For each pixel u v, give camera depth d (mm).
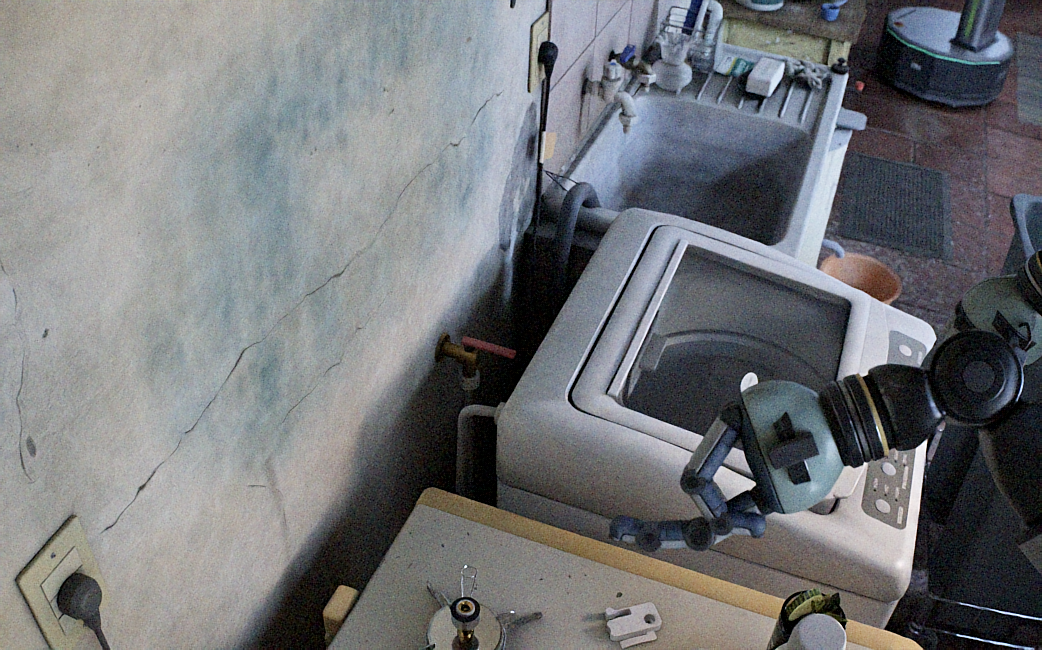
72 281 721
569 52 1727
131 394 828
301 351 1108
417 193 1297
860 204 3511
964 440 2077
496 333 1807
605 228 1791
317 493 1249
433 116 1277
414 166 1264
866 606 1229
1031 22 5058
